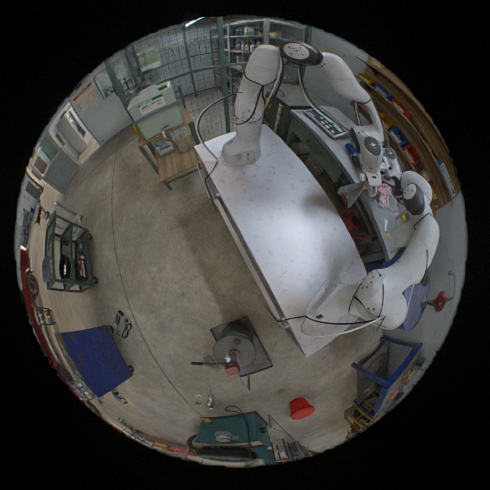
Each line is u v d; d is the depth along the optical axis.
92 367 0.511
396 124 0.394
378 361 0.925
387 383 0.370
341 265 0.639
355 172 0.663
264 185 0.724
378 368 0.887
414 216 0.248
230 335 0.963
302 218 0.688
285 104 0.821
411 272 0.209
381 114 0.428
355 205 1.310
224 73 0.752
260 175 0.737
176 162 1.211
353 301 0.402
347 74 0.144
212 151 0.776
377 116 0.234
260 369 1.182
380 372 0.852
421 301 0.441
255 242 0.666
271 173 0.739
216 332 1.282
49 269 0.616
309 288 0.621
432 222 0.161
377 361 0.928
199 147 0.787
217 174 0.740
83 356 0.497
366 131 0.320
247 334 1.084
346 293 0.459
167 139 1.083
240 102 0.388
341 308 0.474
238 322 1.304
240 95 0.398
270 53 0.183
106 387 0.468
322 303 0.543
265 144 0.786
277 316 1.187
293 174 0.739
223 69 0.702
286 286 0.626
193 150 1.237
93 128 1.403
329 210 0.697
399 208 0.607
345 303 0.444
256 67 0.254
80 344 0.562
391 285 0.241
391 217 0.607
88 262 1.257
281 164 0.753
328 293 0.559
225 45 0.981
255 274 1.265
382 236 0.584
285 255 0.653
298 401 0.964
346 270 0.633
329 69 0.164
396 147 0.538
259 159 0.760
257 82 0.319
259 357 1.219
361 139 0.333
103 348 0.855
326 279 0.628
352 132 0.364
